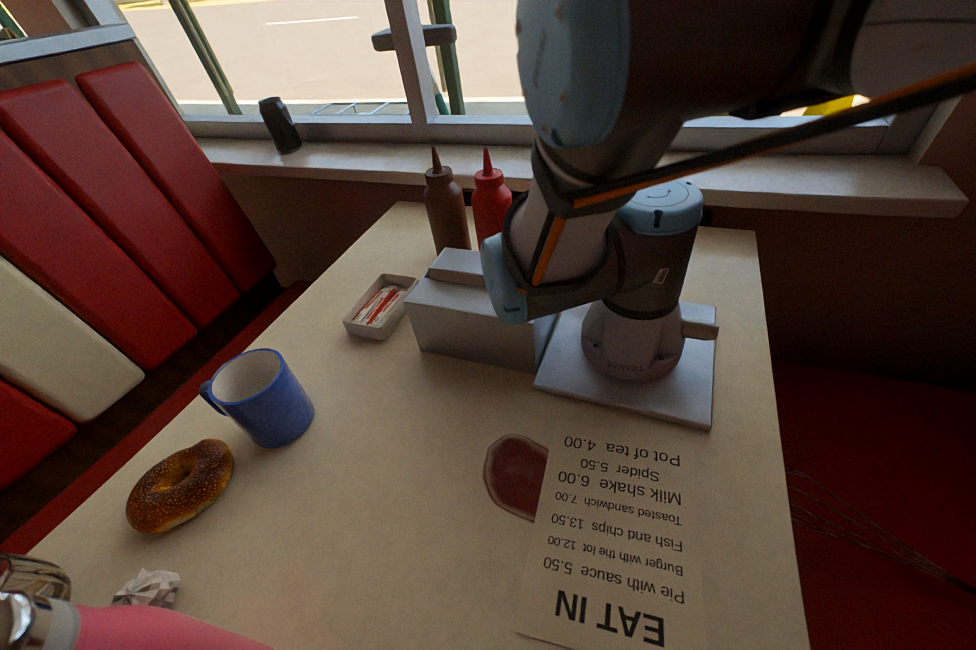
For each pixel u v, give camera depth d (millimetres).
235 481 468
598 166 209
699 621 329
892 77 161
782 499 389
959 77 115
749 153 156
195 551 416
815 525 619
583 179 222
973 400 736
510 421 485
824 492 650
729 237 696
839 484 657
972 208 692
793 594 336
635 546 373
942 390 755
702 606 336
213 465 456
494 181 603
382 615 358
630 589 350
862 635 527
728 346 528
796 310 917
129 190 889
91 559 424
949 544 587
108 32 844
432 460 460
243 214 1121
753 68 168
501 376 535
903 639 522
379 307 643
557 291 344
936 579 561
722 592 342
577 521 395
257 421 452
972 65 114
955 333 836
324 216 1245
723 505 391
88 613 212
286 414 470
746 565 354
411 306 524
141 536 434
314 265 1428
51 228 791
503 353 523
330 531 415
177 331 995
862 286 833
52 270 796
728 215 830
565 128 172
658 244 384
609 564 365
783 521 375
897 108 124
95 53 836
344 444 488
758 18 155
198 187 1010
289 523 426
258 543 415
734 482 405
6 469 769
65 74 803
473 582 368
